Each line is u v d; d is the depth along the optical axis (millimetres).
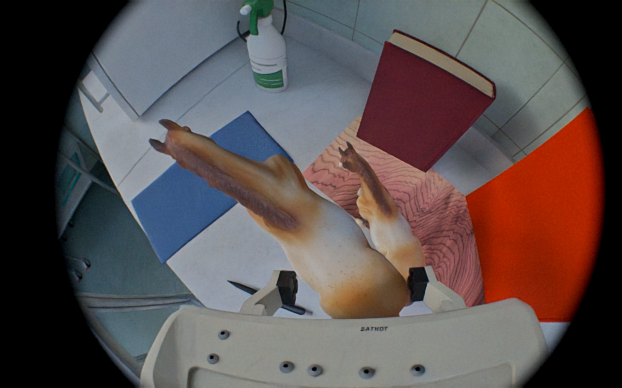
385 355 91
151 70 394
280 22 530
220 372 83
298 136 462
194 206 402
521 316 91
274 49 382
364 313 135
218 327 106
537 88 271
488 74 326
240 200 123
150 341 1008
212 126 458
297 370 87
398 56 267
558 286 211
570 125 186
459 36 311
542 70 242
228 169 119
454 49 337
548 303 224
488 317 97
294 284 161
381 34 412
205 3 382
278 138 458
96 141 431
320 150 455
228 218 403
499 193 344
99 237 1165
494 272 358
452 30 311
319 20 474
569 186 201
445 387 72
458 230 420
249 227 401
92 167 1215
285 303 154
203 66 513
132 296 602
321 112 483
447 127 326
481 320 97
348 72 526
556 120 277
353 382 80
